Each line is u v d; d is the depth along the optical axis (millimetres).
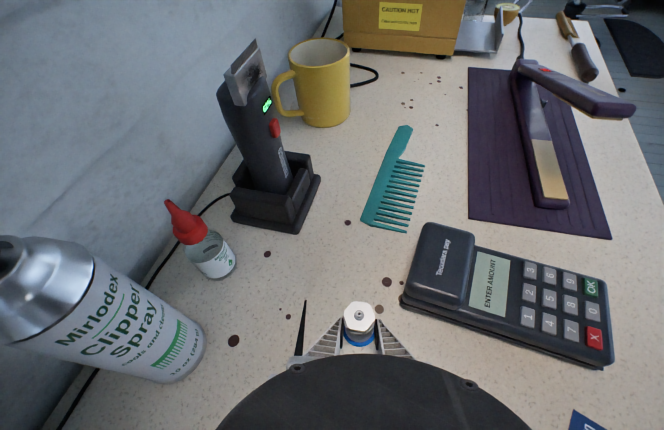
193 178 375
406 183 379
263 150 281
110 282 175
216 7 359
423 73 531
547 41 578
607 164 390
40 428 259
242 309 300
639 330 273
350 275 316
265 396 60
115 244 291
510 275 276
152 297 218
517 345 270
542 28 609
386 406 59
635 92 1951
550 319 250
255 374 266
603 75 505
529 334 248
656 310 282
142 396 259
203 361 274
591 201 352
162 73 303
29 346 151
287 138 445
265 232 351
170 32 306
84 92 240
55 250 152
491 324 255
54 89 221
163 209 339
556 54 549
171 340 229
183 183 361
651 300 288
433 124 449
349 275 316
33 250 145
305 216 354
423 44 532
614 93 475
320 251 334
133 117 281
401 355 206
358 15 520
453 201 366
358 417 56
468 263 265
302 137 445
